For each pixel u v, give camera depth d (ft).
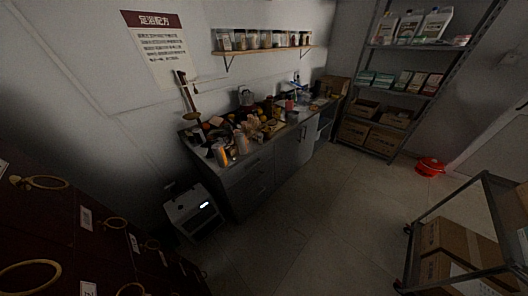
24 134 2.121
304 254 3.968
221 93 4.105
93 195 2.980
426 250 3.324
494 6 4.018
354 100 7.116
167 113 3.339
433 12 4.384
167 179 3.994
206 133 3.749
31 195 0.947
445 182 5.848
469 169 5.606
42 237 0.849
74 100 2.319
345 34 6.554
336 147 7.782
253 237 4.322
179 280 2.105
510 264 1.641
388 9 5.336
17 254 0.701
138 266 1.468
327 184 5.839
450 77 4.237
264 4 3.945
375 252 3.985
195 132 3.212
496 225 2.007
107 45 2.332
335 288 3.425
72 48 2.116
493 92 4.691
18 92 1.959
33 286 0.679
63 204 1.128
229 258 3.917
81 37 2.133
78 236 1.066
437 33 4.446
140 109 2.926
